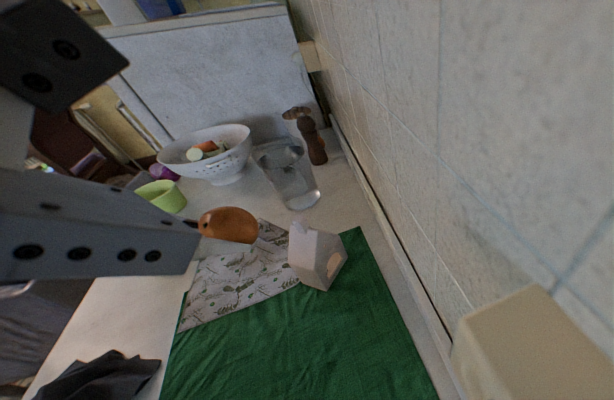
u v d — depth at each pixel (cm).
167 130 79.3
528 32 7.8
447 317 29.6
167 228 15.8
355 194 62.1
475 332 10.0
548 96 7.8
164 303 43.8
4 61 10.1
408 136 21.4
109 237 13.2
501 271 14.1
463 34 10.6
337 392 31.9
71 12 11.1
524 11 7.6
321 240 38.1
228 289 44.5
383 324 37.7
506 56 8.8
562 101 7.5
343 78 42.8
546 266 10.6
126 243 13.9
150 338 39.4
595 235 8.0
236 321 40.1
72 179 17.5
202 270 48.4
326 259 40.5
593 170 7.3
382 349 35.2
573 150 7.6
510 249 12.5
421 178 21.9
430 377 32.3
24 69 10.5
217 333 38.9
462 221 16.8
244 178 72.2
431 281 31.2
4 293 68.3
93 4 188.6
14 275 10.9
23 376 90.7
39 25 10.5
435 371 32.8
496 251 13.9
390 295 41.1
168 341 38.8
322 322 38.7
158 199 58.2
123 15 62.1
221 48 71.1
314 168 72.9
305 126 65.2
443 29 12.0
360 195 61.7
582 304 9.3
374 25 20.2
